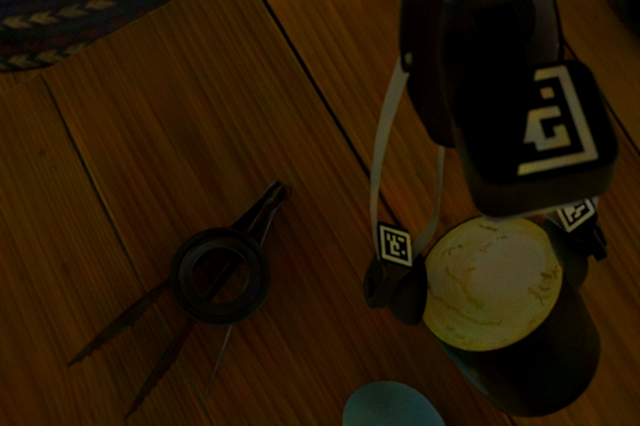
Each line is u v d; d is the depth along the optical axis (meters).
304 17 0.867
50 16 1.729
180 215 0.829
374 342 0.787
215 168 0.837
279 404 0.781
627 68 0.831
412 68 0.438
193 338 0.800
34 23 1.729
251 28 0.869
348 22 0.863
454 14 0.403
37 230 0.836
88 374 0.799
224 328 0.800
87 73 0.871
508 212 0.391
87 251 0.827
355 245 0.809
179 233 0.825
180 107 0.855
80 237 0.831
